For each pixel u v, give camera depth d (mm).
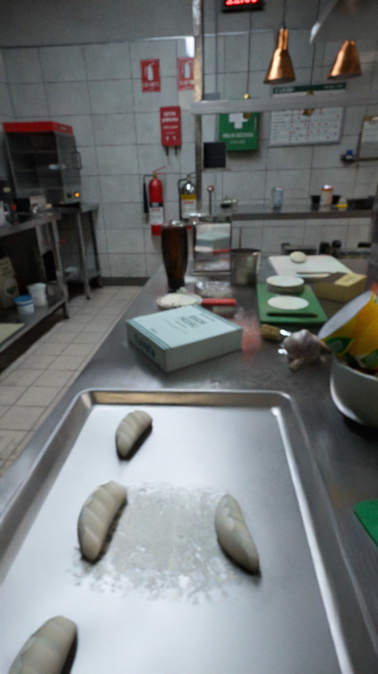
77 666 239
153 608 268
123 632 255
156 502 348
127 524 330
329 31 933
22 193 3334
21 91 3441
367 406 411
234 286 988
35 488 359
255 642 248
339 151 3363
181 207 3569
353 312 411
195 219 2154
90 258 4013
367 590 277
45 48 3288
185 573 290
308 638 249
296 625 256
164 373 575
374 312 400
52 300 3042
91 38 3225
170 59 3220
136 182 3649
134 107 3392
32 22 3227
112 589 280
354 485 365
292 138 3355
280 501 348
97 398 497
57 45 3267
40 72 3364
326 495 330
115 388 502
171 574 286
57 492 366
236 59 3171
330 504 321
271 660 239
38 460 380
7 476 389
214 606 268
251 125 3265
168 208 3715
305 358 580
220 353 621
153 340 591
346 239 3661
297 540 312
